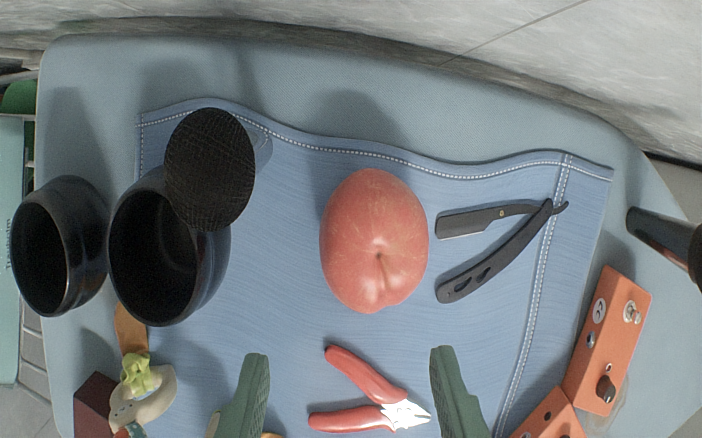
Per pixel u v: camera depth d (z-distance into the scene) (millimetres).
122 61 342
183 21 389
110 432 340
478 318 373
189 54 341
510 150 351
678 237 267
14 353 391
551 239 361
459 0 210
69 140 352
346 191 298
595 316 355
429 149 352
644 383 388
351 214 289
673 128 349
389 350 377
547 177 351
